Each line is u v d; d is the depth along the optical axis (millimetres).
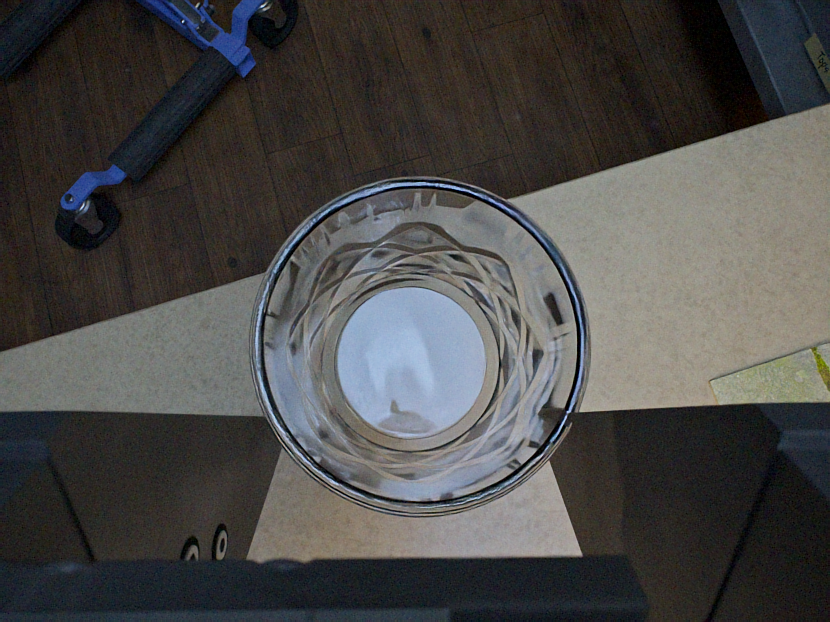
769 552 55
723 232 303
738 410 60
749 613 59
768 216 304
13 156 1196
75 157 1195
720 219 304
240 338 295
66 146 1199
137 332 296
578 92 1211
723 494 63
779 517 54
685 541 72
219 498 101
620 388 289
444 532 278
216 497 99
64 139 1202
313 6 1250
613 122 1199
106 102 1215
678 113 1201
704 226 303
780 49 897
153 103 1214
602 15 1241
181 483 84
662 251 301
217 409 289
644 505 84
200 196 1178
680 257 301
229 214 1171
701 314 295
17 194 1182
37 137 1203
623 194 307
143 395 290
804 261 300
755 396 286
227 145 1197
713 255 301
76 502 58
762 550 57
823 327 294
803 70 890
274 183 1182
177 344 295
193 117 1119
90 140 1201
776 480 54
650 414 82
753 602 58
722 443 63
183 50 1234
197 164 1190
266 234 1163
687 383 289
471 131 1198
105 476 63
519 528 278
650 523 82
